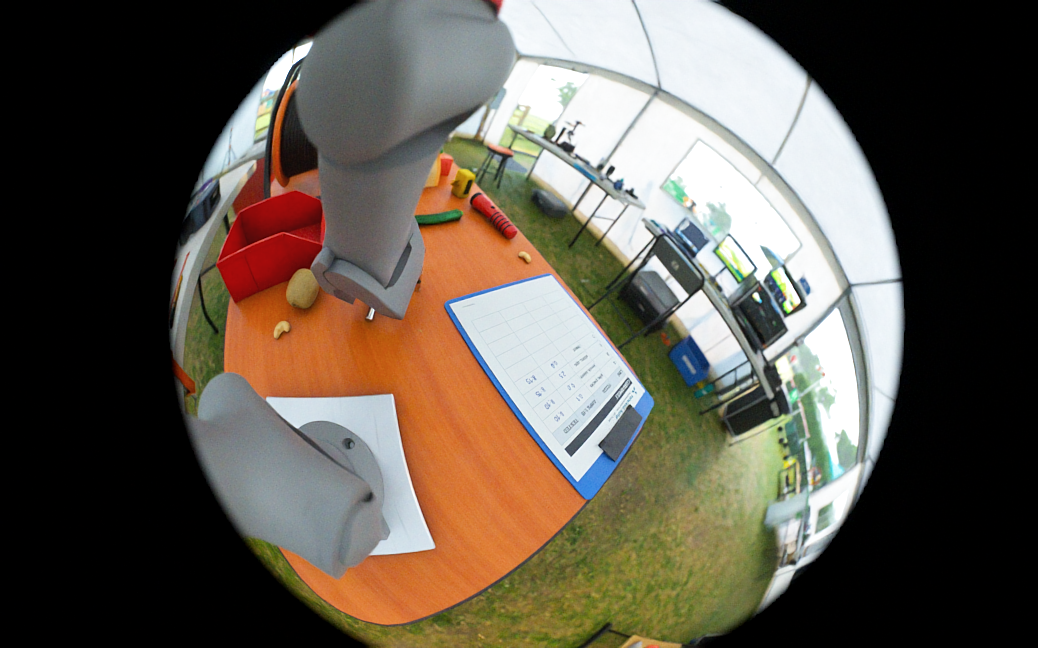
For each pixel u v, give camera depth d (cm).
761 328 128.6
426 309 27.9
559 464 23.4
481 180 235.9
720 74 58.5
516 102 276.0
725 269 169.7
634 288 197.2
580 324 39.5
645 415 34.1
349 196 6.6
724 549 79.5
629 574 61.9
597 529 78.0
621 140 203.9
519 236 48.4
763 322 126.4
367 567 7.4
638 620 34.2
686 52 60.8
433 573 10.4
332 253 11.0
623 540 76.7
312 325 18.4
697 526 92.9
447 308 29.2
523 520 17.9
